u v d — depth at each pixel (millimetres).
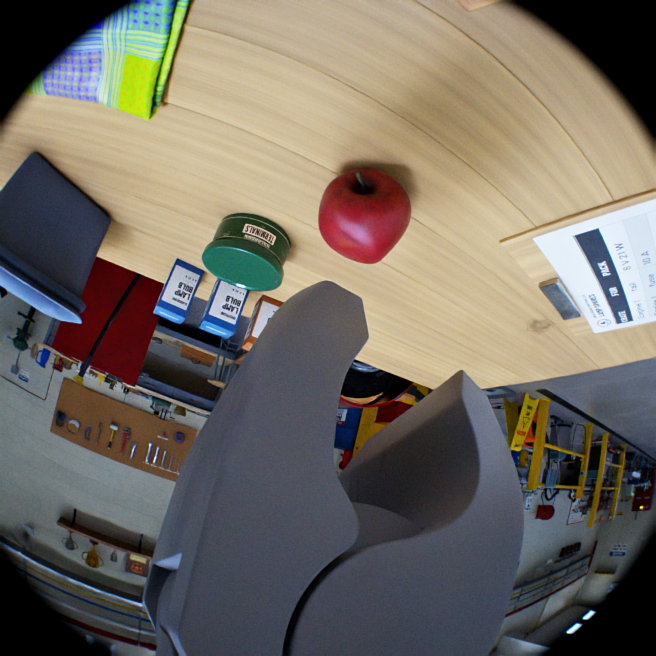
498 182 219
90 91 170
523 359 500
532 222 243
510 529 68
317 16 131
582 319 336
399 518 71
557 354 449
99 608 2856
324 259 390
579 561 7837
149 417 3944
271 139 238
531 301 349
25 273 268
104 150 263
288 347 70
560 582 7270
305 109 205
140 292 2289
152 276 549
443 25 118
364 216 217
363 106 193
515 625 6216
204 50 160
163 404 3616
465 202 251
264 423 55
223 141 246
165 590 68
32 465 3041
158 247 446
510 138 178
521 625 6345
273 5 125
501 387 3313
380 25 130
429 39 131
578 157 164
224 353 4020
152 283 2345
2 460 2801
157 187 317
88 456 3476
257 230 332
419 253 334
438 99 171
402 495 100
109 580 3105
